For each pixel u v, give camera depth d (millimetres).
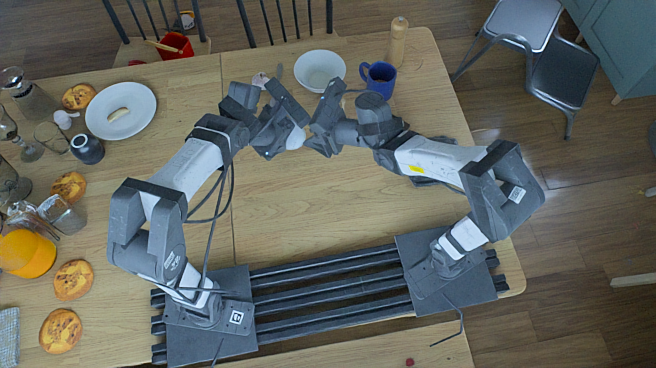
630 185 1955
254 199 1104
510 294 992
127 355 931
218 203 729
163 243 555
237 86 760
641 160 2016
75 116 1214
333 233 1061
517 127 2102
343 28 2408
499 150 606
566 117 2132
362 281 966
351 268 988
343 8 2482
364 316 931
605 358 1615
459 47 2343
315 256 1035
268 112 883
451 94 1257
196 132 687
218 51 2332
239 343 900
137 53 1717
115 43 2365
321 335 1661
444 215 1083
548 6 1926
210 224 1073
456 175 651
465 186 616
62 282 991
